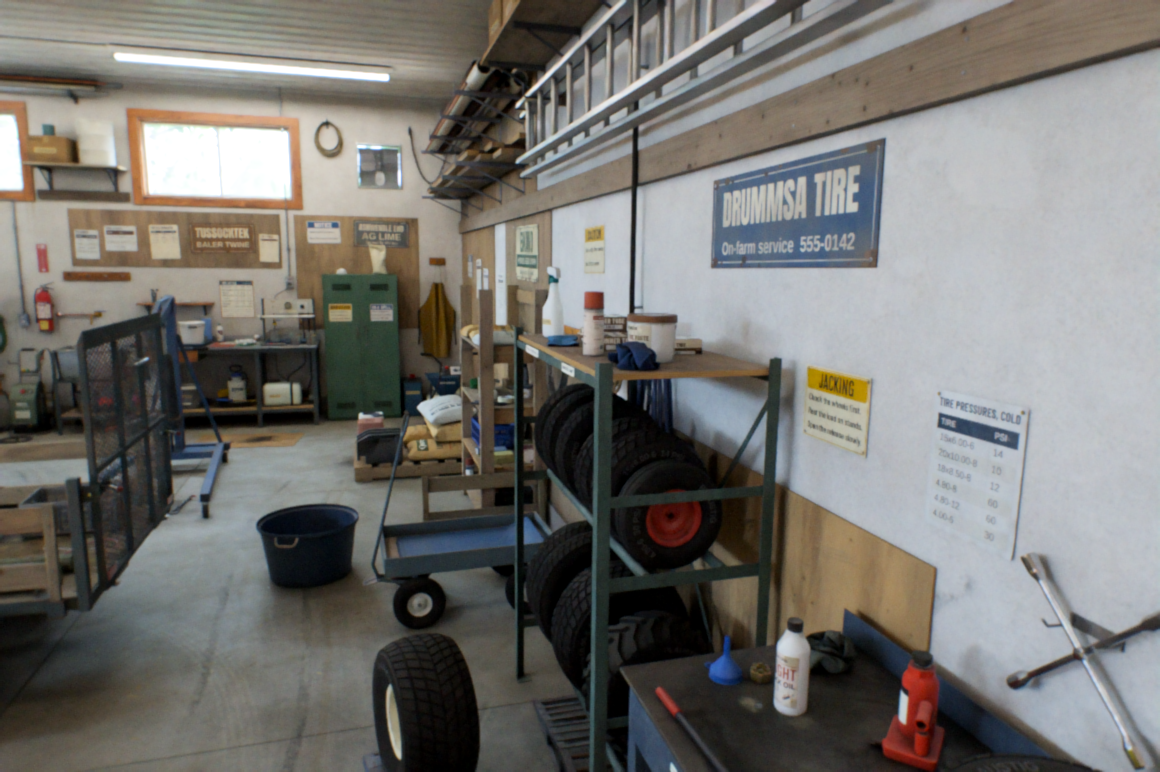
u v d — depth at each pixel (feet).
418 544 13.133
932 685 4.688
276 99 27.204
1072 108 4.263
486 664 11.156
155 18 19.552
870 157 5.933
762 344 7.662
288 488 19.658
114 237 26.421
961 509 5.145
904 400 5.674
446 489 15.913
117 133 25.992
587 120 10.563
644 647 7.577
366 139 28.265
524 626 10.744
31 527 9.370
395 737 8.117
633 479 7.237
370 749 9.182
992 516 4.893
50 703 10.054
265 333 27.828
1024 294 4.615
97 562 9.697
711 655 5.892
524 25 13.030
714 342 8.705
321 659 11.243
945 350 5.257
